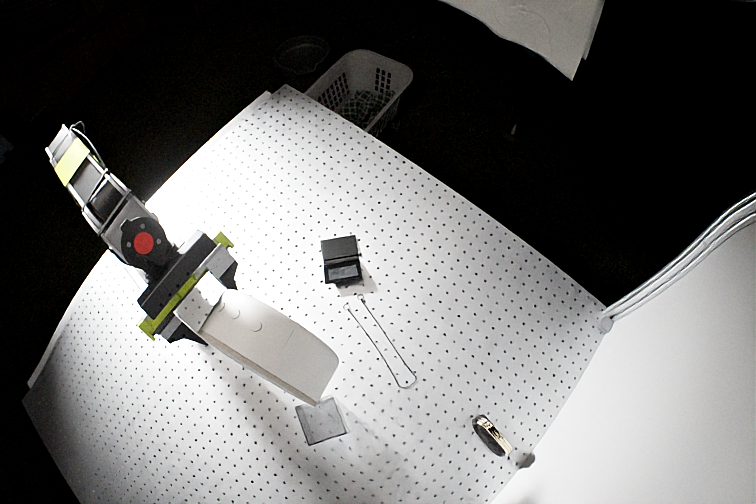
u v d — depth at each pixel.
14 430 1.486
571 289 0.902
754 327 0.272
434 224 0.968
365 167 1.029
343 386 0.837
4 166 2.243
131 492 0.716
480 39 2.404
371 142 1.057
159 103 2.280
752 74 1.805
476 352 0.857
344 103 2.181
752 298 0.294
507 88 2.243
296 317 0.893
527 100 1.831
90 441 0.759
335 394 0.831
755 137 2.240
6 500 1.359
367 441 0.794
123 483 0.724
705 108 2.169
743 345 0.273
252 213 0.988
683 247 1.854
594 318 0.874
